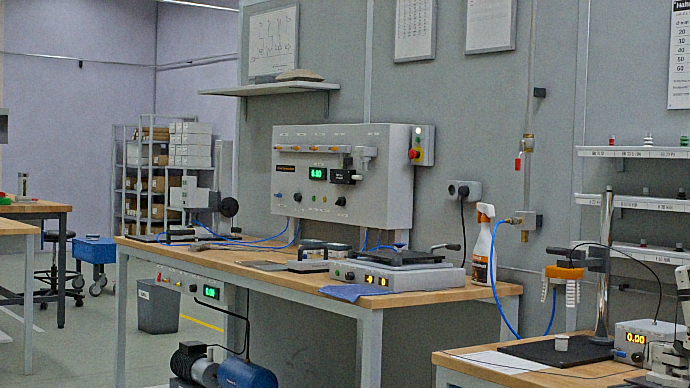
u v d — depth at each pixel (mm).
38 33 10565
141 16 11348
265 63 4168
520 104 2866
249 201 4316
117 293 4024
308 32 3890
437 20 3196
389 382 3420
